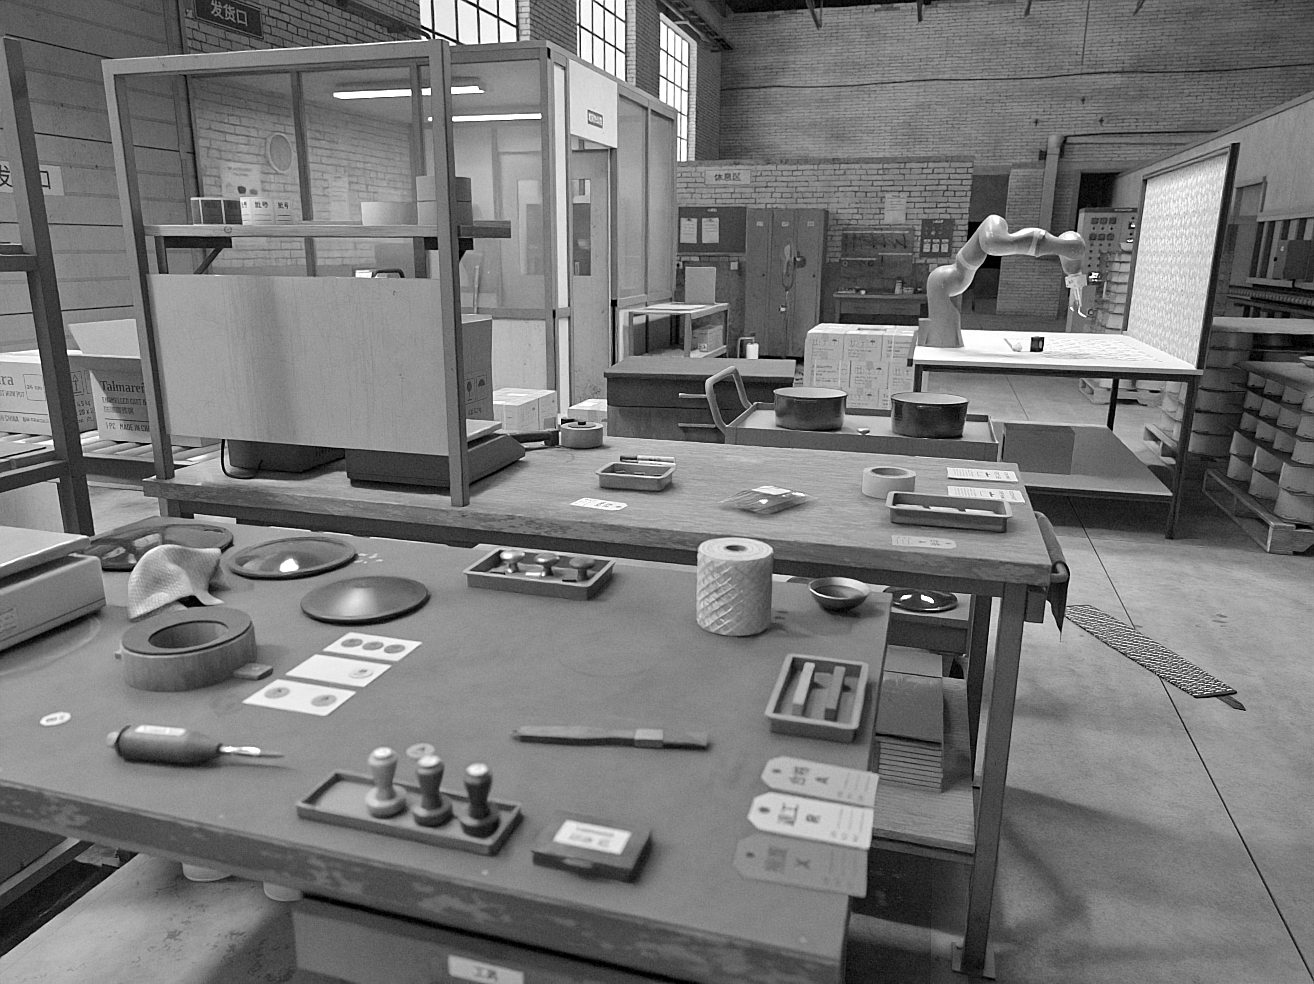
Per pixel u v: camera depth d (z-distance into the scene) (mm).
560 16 12136
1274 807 2363
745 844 825
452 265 1770
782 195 11306
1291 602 3745
